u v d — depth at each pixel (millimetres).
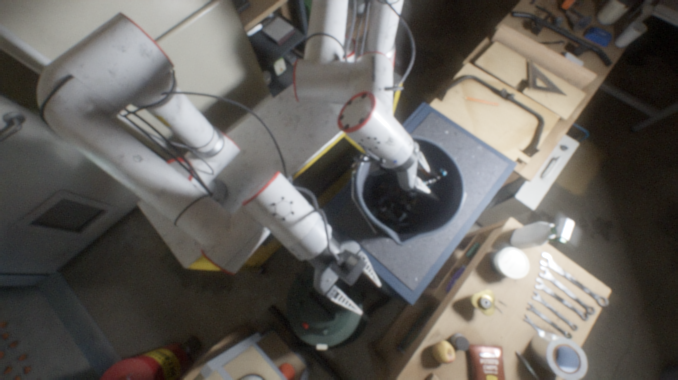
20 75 1285
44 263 1690
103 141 452
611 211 1898
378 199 988
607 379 1568
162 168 478
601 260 1790
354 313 1328
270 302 1747
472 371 949
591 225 1868
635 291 1722
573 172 2001
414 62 2381
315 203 482
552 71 1366
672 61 2324
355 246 493
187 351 1632
